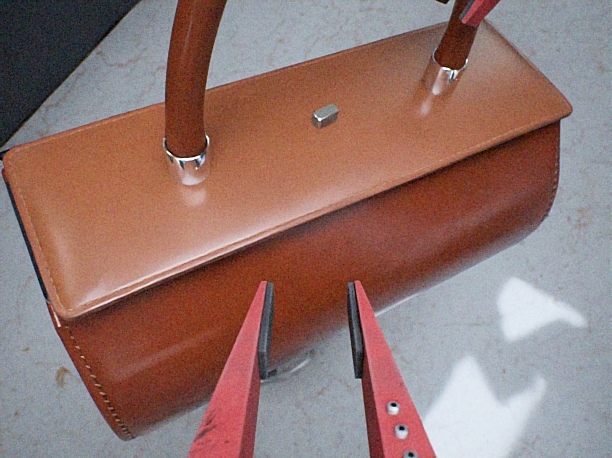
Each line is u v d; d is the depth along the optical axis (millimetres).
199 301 191
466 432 559
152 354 189
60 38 822
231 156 195
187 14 133
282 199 189
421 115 220
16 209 186
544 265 612
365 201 213
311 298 215
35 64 811
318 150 202
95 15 857
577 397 554
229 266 192
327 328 234
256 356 124
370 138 209
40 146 189
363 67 231
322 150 203
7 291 726
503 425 556
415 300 623
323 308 222
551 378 565
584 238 616
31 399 659
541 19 746
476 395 572
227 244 178
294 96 216
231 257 192
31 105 842
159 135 196
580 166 651
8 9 735
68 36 832
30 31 777
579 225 623
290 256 204
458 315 608
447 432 563
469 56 244
